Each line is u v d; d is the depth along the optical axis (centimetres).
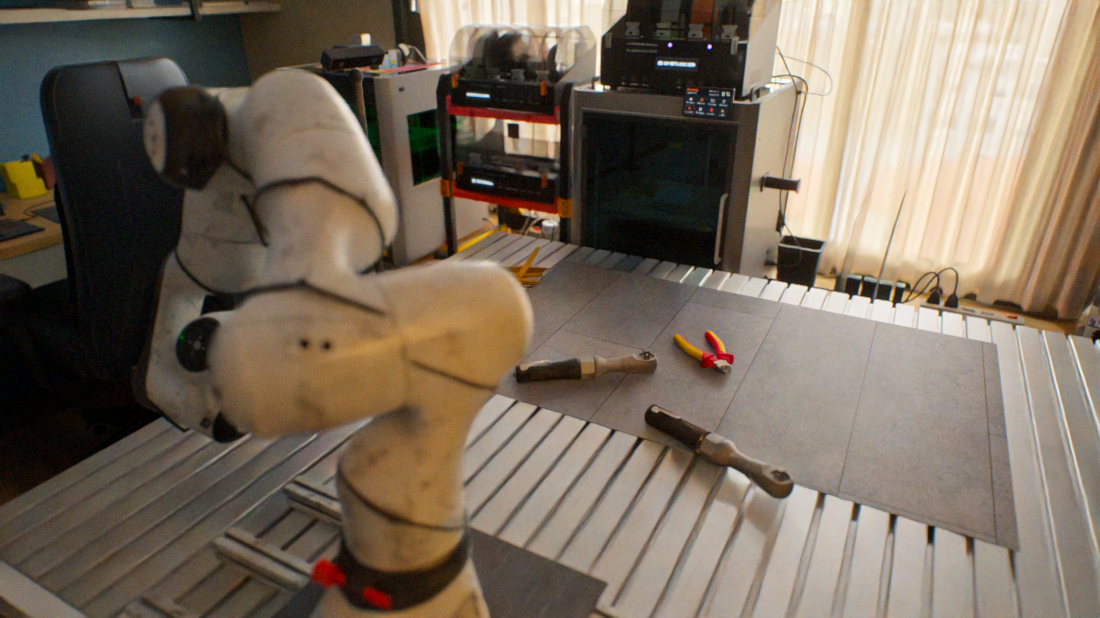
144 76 176.0
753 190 171.9
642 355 121.4
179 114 64.6
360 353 49.4
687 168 223.8
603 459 100.3
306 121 59.6
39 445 241.9
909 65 189.6
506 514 90.1
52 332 201.6
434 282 53.8
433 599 60.8
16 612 78.6
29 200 242.4
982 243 196.3
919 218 203.1
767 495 93.2
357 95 128.5
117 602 77.5
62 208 175.3
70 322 189.8
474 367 54.4
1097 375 121.0
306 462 99.9
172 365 92.3
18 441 244.0
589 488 94.6
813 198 215.1
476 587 64.2
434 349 52.0
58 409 262.1
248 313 49.1
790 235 213.2
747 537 86.2
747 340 132.8
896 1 180.8
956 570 81.3
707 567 81.9
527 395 115.6
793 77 200.7
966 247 193.1
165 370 91.9
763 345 131.0
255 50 320.2
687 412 110.9
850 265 194.3
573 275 162.1
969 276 198.6
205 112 64.9
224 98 67.0
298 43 305.1
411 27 274.4
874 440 104.1
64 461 233.8
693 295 151.7
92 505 91.8
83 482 96.0
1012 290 197.4
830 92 189.2
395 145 215.3
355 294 51.2
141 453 101.9
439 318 52.3
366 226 57.9
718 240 170.8
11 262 202.4
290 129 59.0
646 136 226.9
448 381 53.7
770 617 75.5
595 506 93.1
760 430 106.4
